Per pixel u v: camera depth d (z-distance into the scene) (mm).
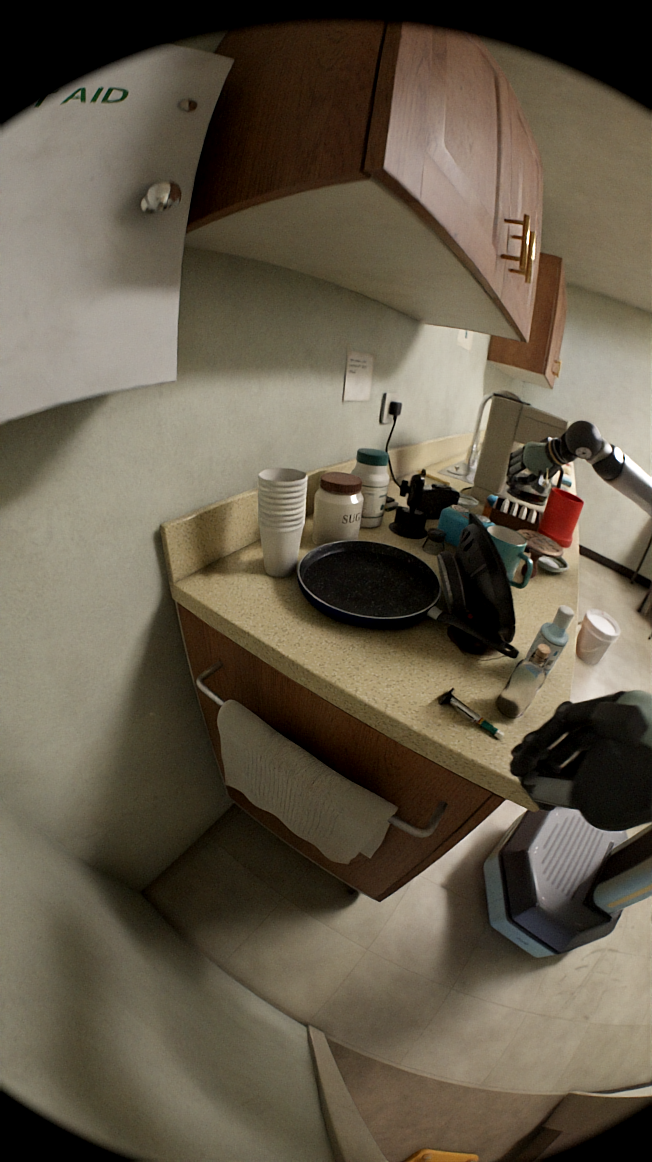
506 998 575
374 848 522
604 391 2319
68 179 69
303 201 195
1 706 350
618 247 952
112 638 505
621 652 1980
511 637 461
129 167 97
